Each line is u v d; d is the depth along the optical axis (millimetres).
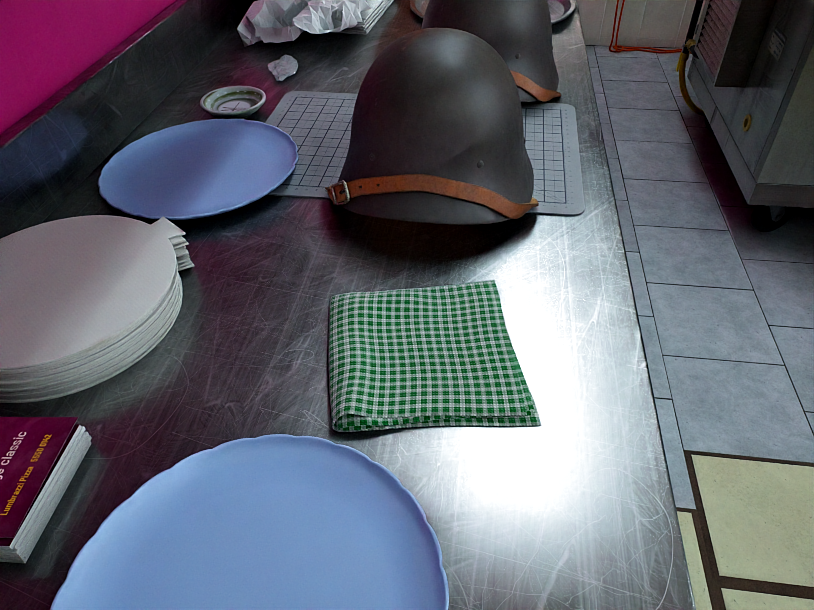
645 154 2636
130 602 406
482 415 509
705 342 1819
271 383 548
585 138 870
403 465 484
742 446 1553
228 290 642
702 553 1354
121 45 888
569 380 544
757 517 1412
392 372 546
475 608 403
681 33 3465
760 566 1330
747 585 1302
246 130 883
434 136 645
